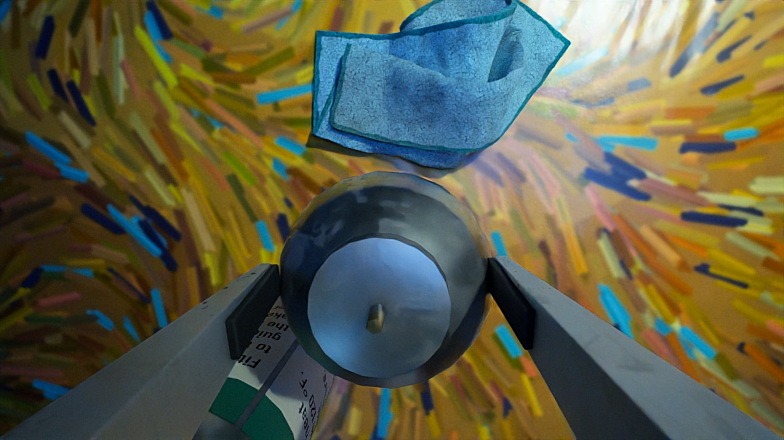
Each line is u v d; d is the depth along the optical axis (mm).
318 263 95
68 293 287
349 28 261
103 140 275
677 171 260
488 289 104
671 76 255
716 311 268
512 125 262
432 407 284
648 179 262
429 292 87
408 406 284
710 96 255
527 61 252
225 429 122
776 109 254
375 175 108
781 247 262
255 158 272
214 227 278
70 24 268
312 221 102
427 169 267
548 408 280
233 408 131
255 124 269
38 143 277
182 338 65
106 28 267
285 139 270
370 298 87
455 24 216
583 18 254
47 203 281
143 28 266
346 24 260
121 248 282
